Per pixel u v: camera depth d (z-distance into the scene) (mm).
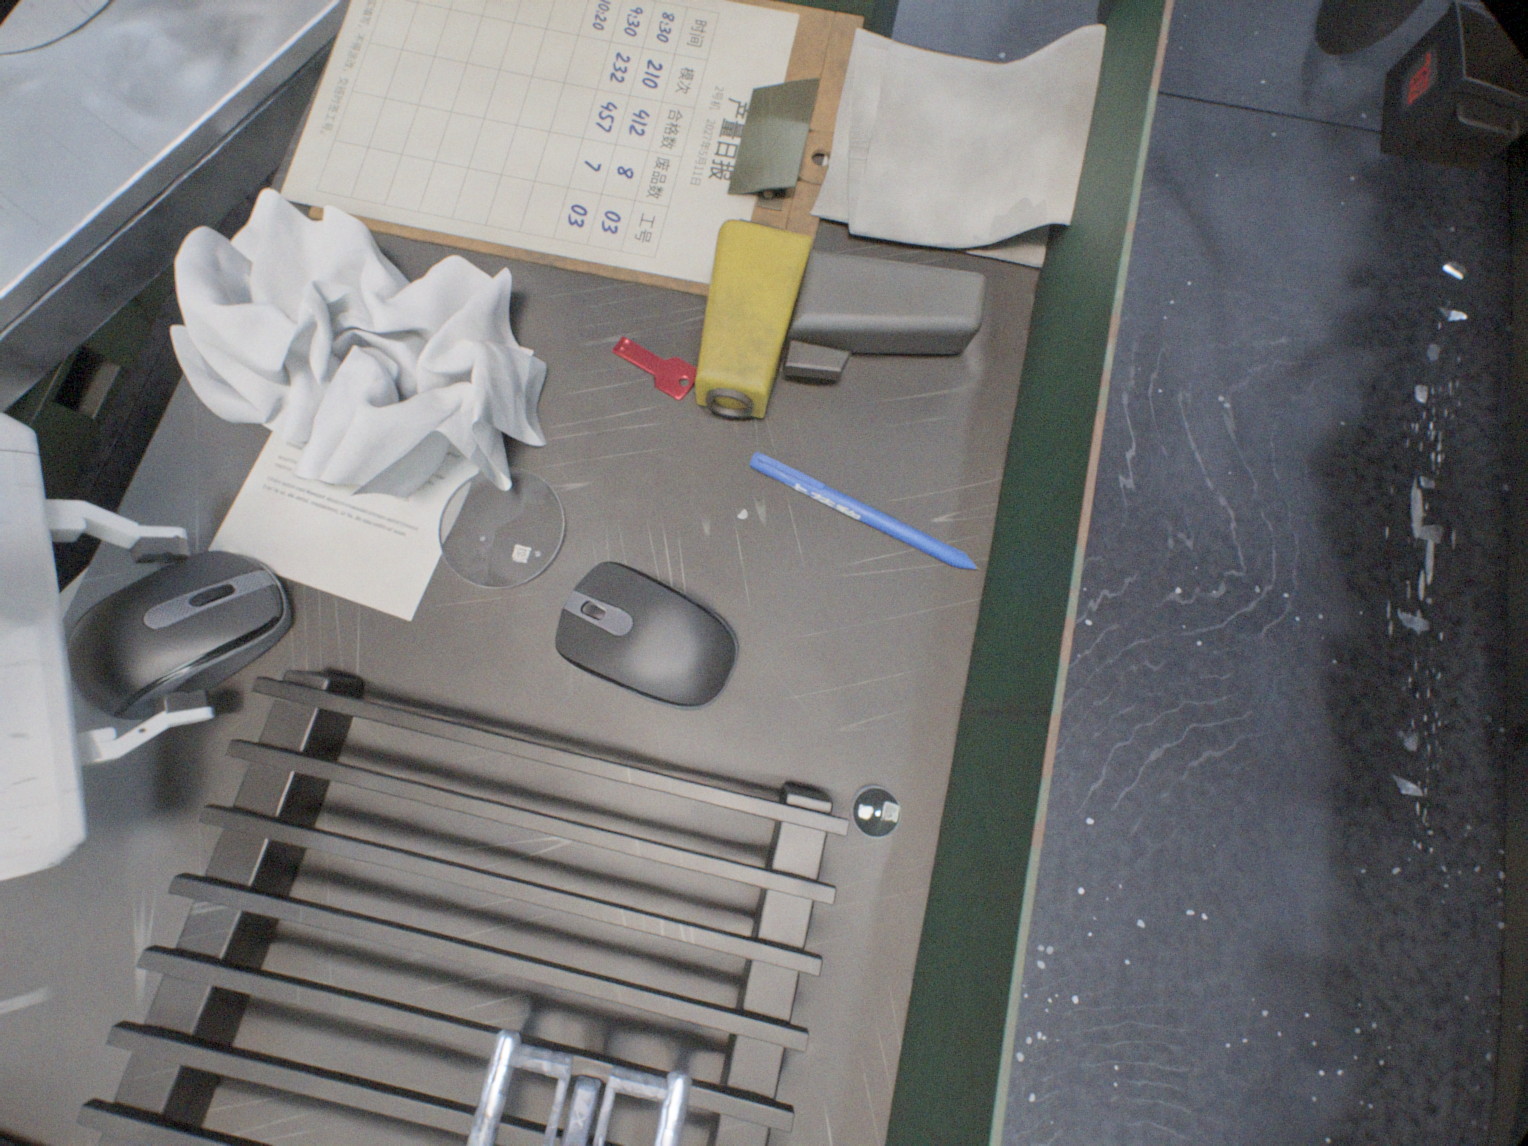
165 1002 273
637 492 352
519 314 374
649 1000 268
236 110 457
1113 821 1079
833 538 347
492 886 277
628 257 378
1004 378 367
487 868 312
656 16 408
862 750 324
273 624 322
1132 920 1048
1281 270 1294
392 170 388
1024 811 232
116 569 342
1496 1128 980
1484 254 1302
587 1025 298
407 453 288
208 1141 258
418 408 308
